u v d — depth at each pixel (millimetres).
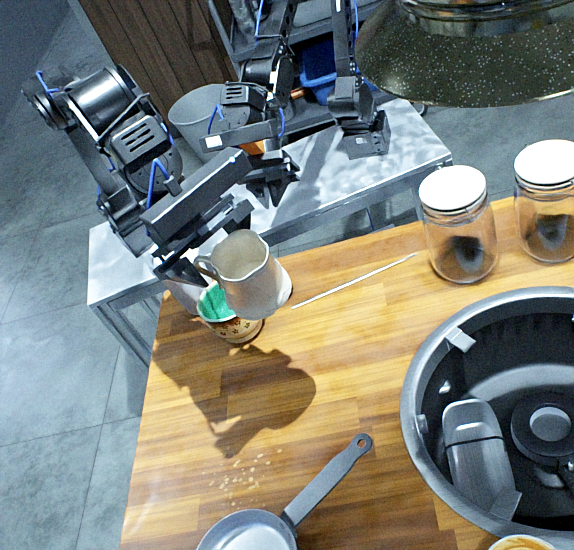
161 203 627
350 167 1487
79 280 2564
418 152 1443
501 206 1060
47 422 2070
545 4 356
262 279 711
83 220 2878
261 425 910
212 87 2837
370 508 774
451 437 982
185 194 620
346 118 1447
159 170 652
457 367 979
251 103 1013
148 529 852
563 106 2345
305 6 2306
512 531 702
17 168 3484
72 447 1962
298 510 759
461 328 926
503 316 940
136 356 1590
